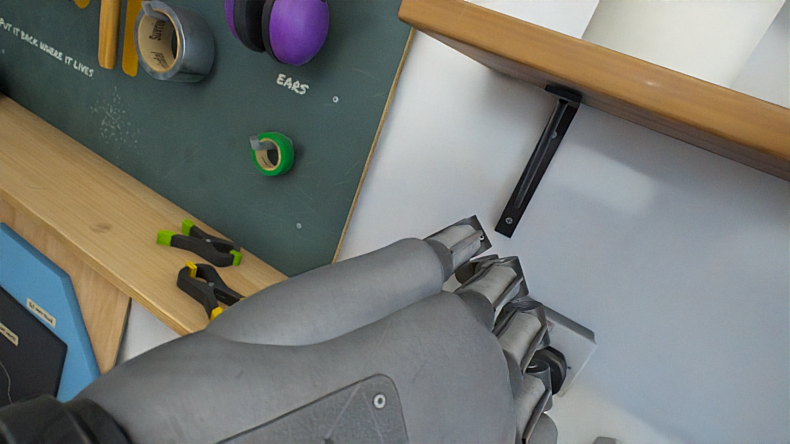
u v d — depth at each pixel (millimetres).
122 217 593
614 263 439
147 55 550
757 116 168
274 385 78
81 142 744
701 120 177
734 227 388
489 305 118
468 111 469
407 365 93
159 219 621
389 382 88
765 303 391
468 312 110
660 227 414
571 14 406
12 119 740
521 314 156
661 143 398
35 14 718
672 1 227
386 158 526
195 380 75
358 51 477
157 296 481
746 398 415
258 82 548
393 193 533
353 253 580
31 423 59
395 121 510
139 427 68
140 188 681
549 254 466
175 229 612
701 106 176
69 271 896
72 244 515
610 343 459
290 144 525
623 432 475
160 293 487
